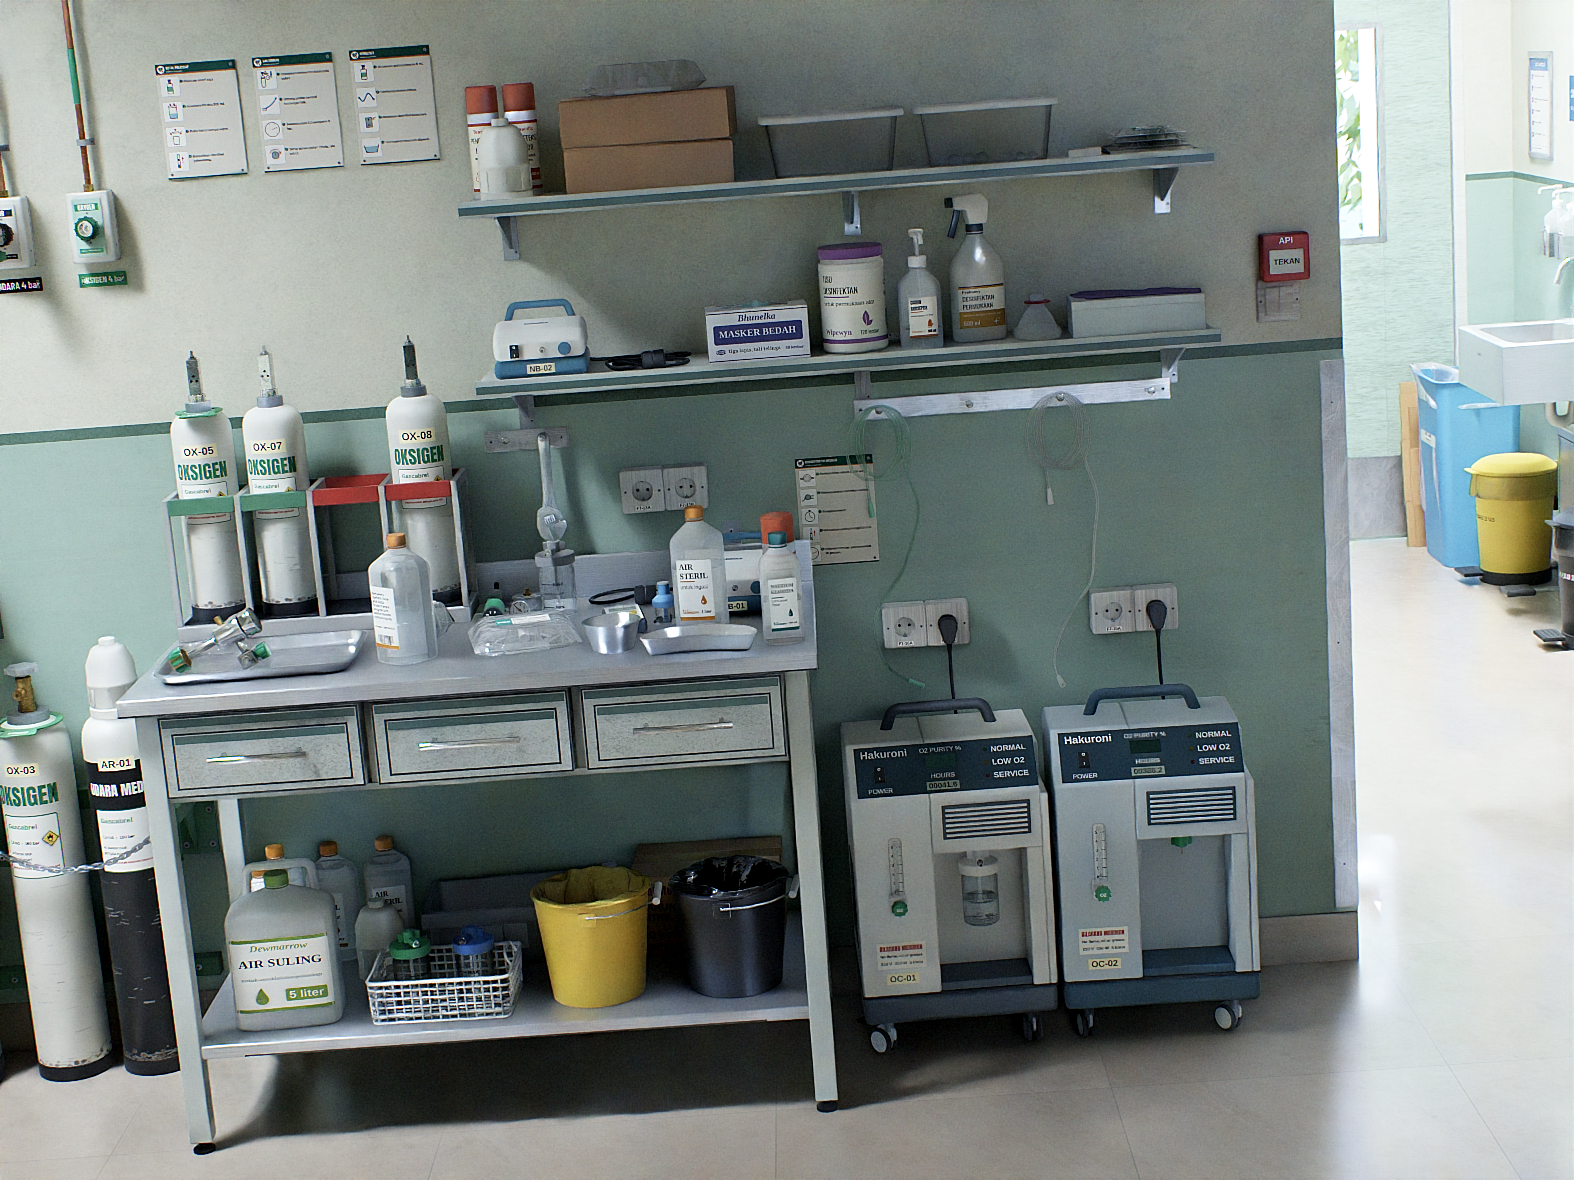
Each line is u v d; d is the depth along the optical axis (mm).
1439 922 5268
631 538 4927
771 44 4731
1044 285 4824
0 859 5056
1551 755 6334
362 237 4806
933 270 4819
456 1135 4587
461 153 4773
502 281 4824
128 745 4831
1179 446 4889
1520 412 8744
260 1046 4552
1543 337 7800
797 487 4902
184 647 4667
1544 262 8337
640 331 4843
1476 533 8399
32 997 4955
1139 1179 4218
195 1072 4552
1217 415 4876
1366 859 5680
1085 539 4927
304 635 4681
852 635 4968
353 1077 4884
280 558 4772
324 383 4865
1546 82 8157
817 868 4471
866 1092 4641
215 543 4767
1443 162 8638
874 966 4722
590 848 5060
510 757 4410
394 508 4870
